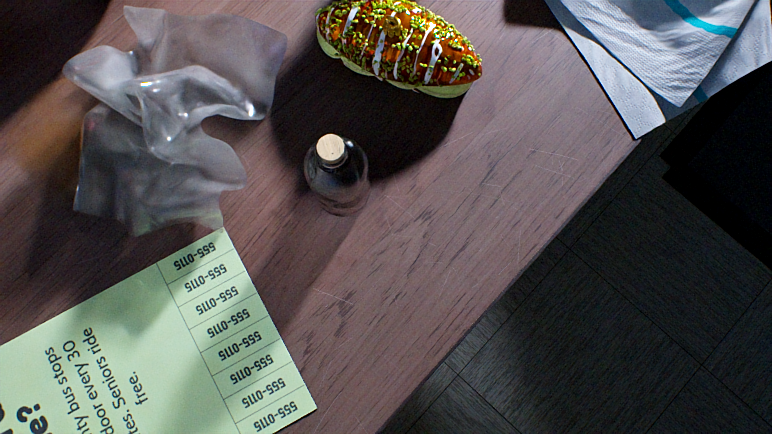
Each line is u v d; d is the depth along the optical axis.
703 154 1.237
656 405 1.154
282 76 0.487
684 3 0.486
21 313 0.454
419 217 0.466
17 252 0.462
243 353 0.447
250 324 0.450
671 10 0.488
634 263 1.203
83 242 0.463
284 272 0.459
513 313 1.187
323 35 0.467
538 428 1.148
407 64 0.445
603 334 1.179
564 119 0.480
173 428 0.437
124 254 0.461
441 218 0.466
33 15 0.497
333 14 0.456
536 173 0.472
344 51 0.457
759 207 1.217
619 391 1.159
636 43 0.489
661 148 1.246
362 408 0.441
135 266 0.460
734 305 1.188
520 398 1.158
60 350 0.447
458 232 0.464
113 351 0.447
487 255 0.460
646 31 0.490
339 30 0.453
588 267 1.202
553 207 0.467
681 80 0.472
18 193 0.470
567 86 0.485
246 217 0.466
